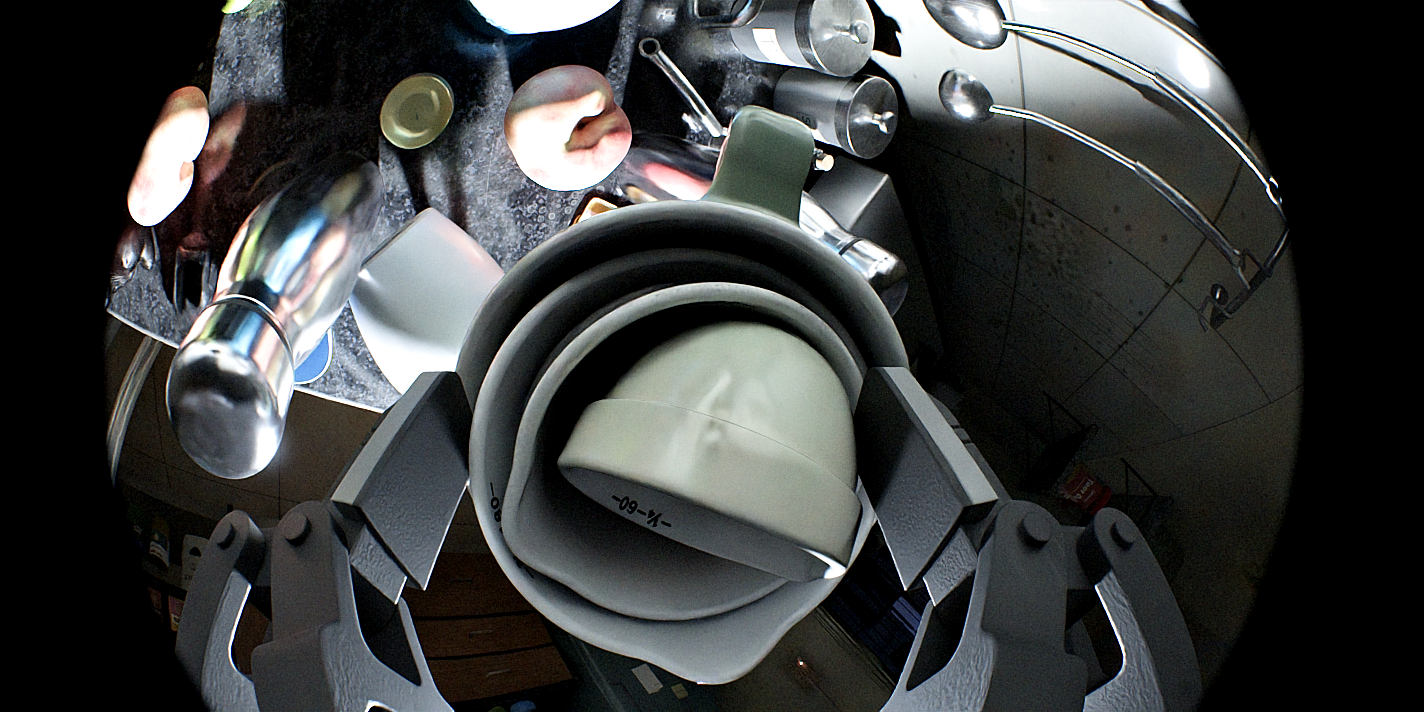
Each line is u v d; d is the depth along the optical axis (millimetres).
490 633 1330
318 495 1054
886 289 185
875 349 93
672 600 90
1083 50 138
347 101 164
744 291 73
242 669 358
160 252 84
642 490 101
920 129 425
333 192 115
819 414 65
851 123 314
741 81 339
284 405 67
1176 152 122
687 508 105
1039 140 272
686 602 90
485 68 215
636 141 311
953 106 237
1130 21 74
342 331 257
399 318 178
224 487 713
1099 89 155
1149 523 519
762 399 63
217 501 693
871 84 295
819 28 233
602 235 77
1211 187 102
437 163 240
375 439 51
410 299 178
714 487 53
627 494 99
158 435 411
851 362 84
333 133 171
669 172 270
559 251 75
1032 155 300
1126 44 95
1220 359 186
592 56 255
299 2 81
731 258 88
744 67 330
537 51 229
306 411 902
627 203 363
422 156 229
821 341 82
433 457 62
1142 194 194
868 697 2167
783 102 361
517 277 75
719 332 74
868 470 75
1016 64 212
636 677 1548
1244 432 169
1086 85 165
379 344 182
